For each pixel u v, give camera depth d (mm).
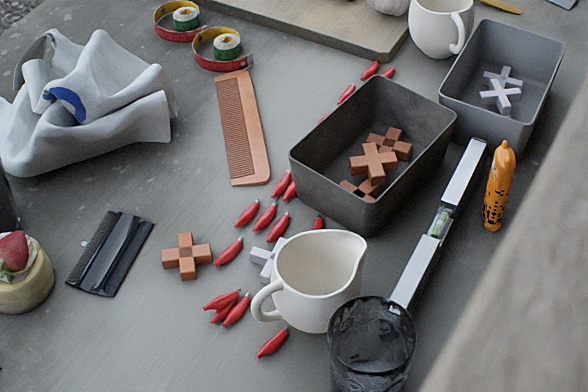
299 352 729
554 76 883
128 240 816
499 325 219
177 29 1048
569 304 222
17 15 2458
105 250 810
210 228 829
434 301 759
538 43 919
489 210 794
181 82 982
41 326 756
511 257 234
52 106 874
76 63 941
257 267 794
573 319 219
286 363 722
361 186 835
